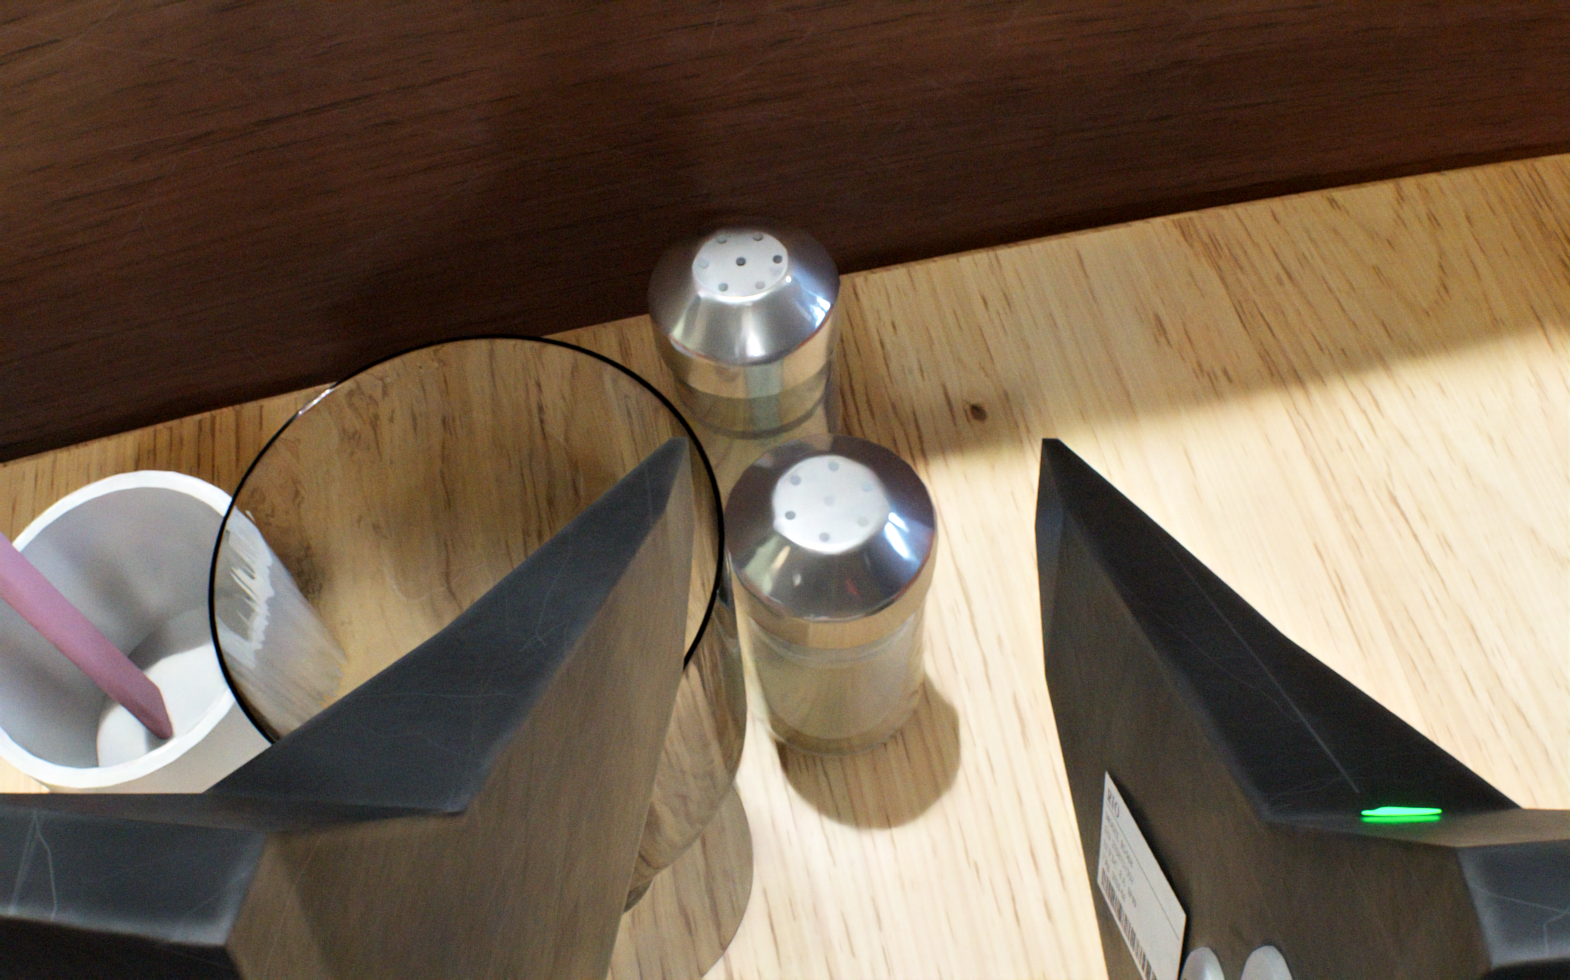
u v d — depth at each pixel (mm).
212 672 326
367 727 83
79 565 300
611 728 102
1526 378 349
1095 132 411
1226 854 77
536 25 336
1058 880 290
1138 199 443
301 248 385
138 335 399
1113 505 109
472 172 375
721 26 349
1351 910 60
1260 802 73
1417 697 304
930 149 405
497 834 81
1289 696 82
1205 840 80
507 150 371
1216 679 84
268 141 348
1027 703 312
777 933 289
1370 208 383
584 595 98
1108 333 365
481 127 362
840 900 292
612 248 415
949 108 391
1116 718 98
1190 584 96
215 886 52
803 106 380
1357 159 444
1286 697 82
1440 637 312
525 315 433
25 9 292
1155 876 89
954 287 376
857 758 309
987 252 382
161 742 317
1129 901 96
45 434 427
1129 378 357
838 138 393
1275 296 368
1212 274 373
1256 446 343
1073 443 348
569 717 92
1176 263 376
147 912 51
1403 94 419
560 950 94
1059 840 295
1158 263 376
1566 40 406
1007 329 368
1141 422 350
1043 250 381
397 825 67
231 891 52
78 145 332
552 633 93
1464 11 388
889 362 365
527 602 97
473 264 407
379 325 421
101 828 55
